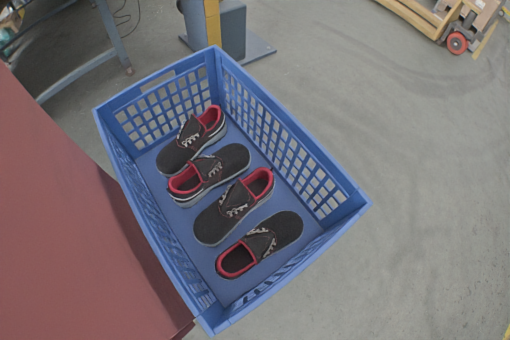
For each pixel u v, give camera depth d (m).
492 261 0.633
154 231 0.445
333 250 0.681
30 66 1.090
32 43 1.238
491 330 0.498
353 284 0.635
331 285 0.635
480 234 0.689
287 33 1.147
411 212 0.735
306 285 0.636
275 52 1.056
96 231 0.306
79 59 1.069
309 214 0.718
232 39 0.861
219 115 0.729
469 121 0.963
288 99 0.930
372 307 0.600
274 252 0.637
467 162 0.842
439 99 1.009
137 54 1.057
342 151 0.833
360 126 0.888
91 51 1.096
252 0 1.324
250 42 1.065
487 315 0.533
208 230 0.621
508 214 0.724
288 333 0.574
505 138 0.942
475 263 0.637
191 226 0.692
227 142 0.820
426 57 1.183
